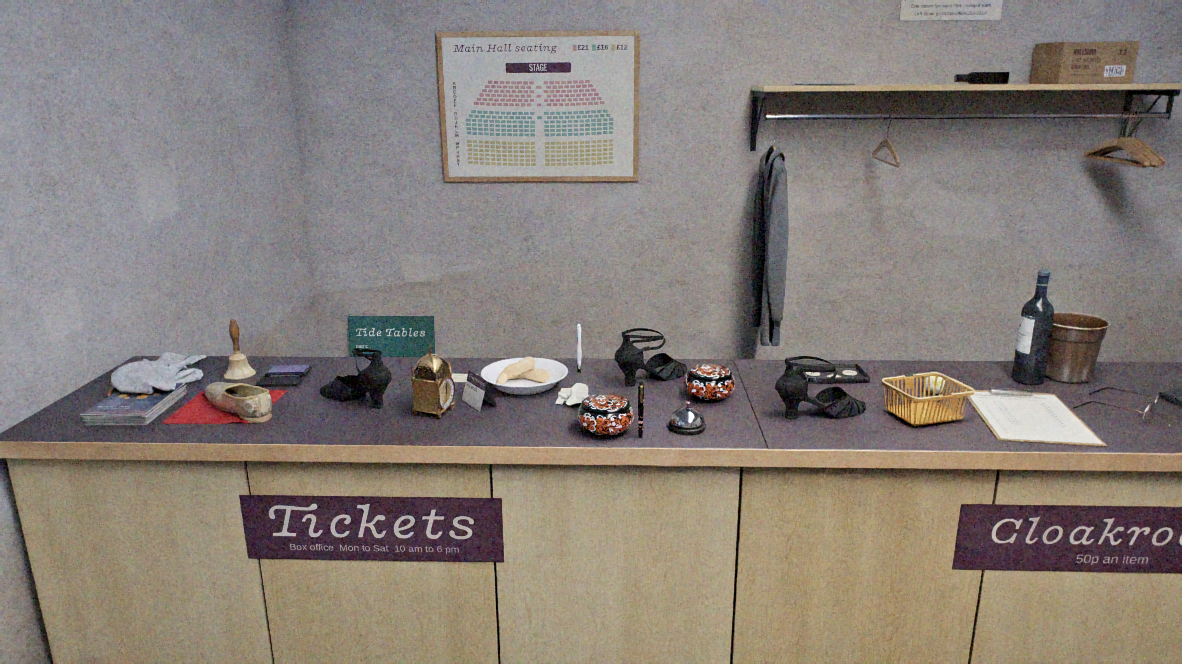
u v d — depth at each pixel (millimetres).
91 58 2324
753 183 3795
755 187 3800
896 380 2256
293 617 2075
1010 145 3703
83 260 2294
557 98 3706
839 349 4012
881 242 3852
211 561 2036
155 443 1899
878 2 3551
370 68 3710
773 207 3287
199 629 2096
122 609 2087
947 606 1995
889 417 2014
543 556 1997
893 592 1990
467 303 4014
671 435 1921
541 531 1977
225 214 3117
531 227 3894
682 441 1889
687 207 3839
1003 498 1906
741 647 2051
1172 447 1843
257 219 3392
